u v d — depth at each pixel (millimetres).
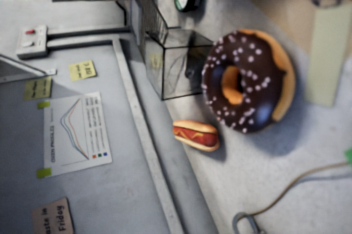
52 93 448
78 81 484
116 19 670
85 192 348
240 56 137
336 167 120
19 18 576
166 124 469
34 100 427
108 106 463
